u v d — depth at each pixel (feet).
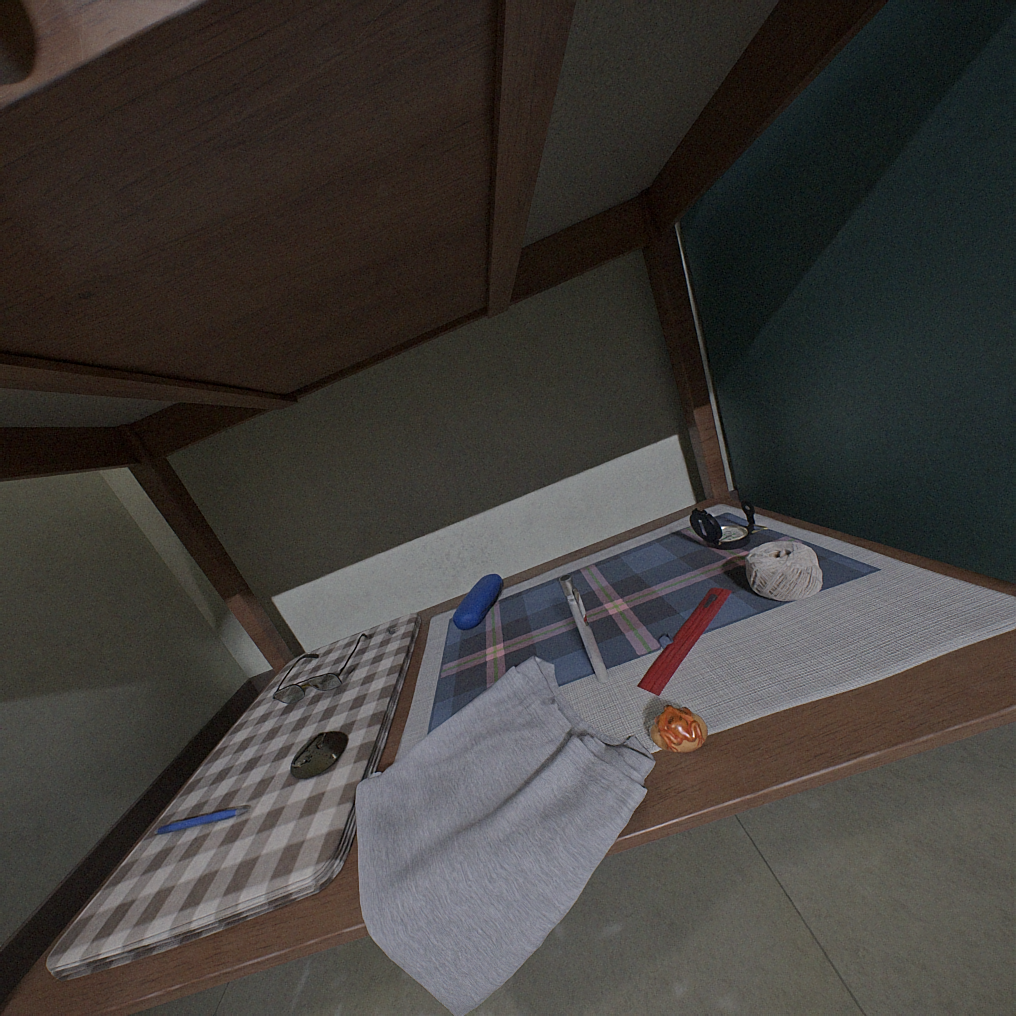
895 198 1.223
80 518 2.284
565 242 2.020
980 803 1.001
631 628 1.566
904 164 1.171
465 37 0.596
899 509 1.608
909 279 1.270
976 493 1.321
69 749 1.848
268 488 2.580
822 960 0.867
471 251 1.317
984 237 1.068
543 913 0.826
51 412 1.681
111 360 1.067
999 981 0.760
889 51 1.107
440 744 1.326
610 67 1.070
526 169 0.922
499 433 2.547
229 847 1.233
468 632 2.068
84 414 1.830
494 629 1.989
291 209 0.795
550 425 2.548
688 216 2.127
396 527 2.700
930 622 1.083
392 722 1.613
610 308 2.362
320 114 0.621
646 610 1.639
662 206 1.885
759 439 2.271
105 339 0.965
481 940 0.849
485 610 2.118
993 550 1.338
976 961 0.790
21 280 0.696
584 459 2.624
